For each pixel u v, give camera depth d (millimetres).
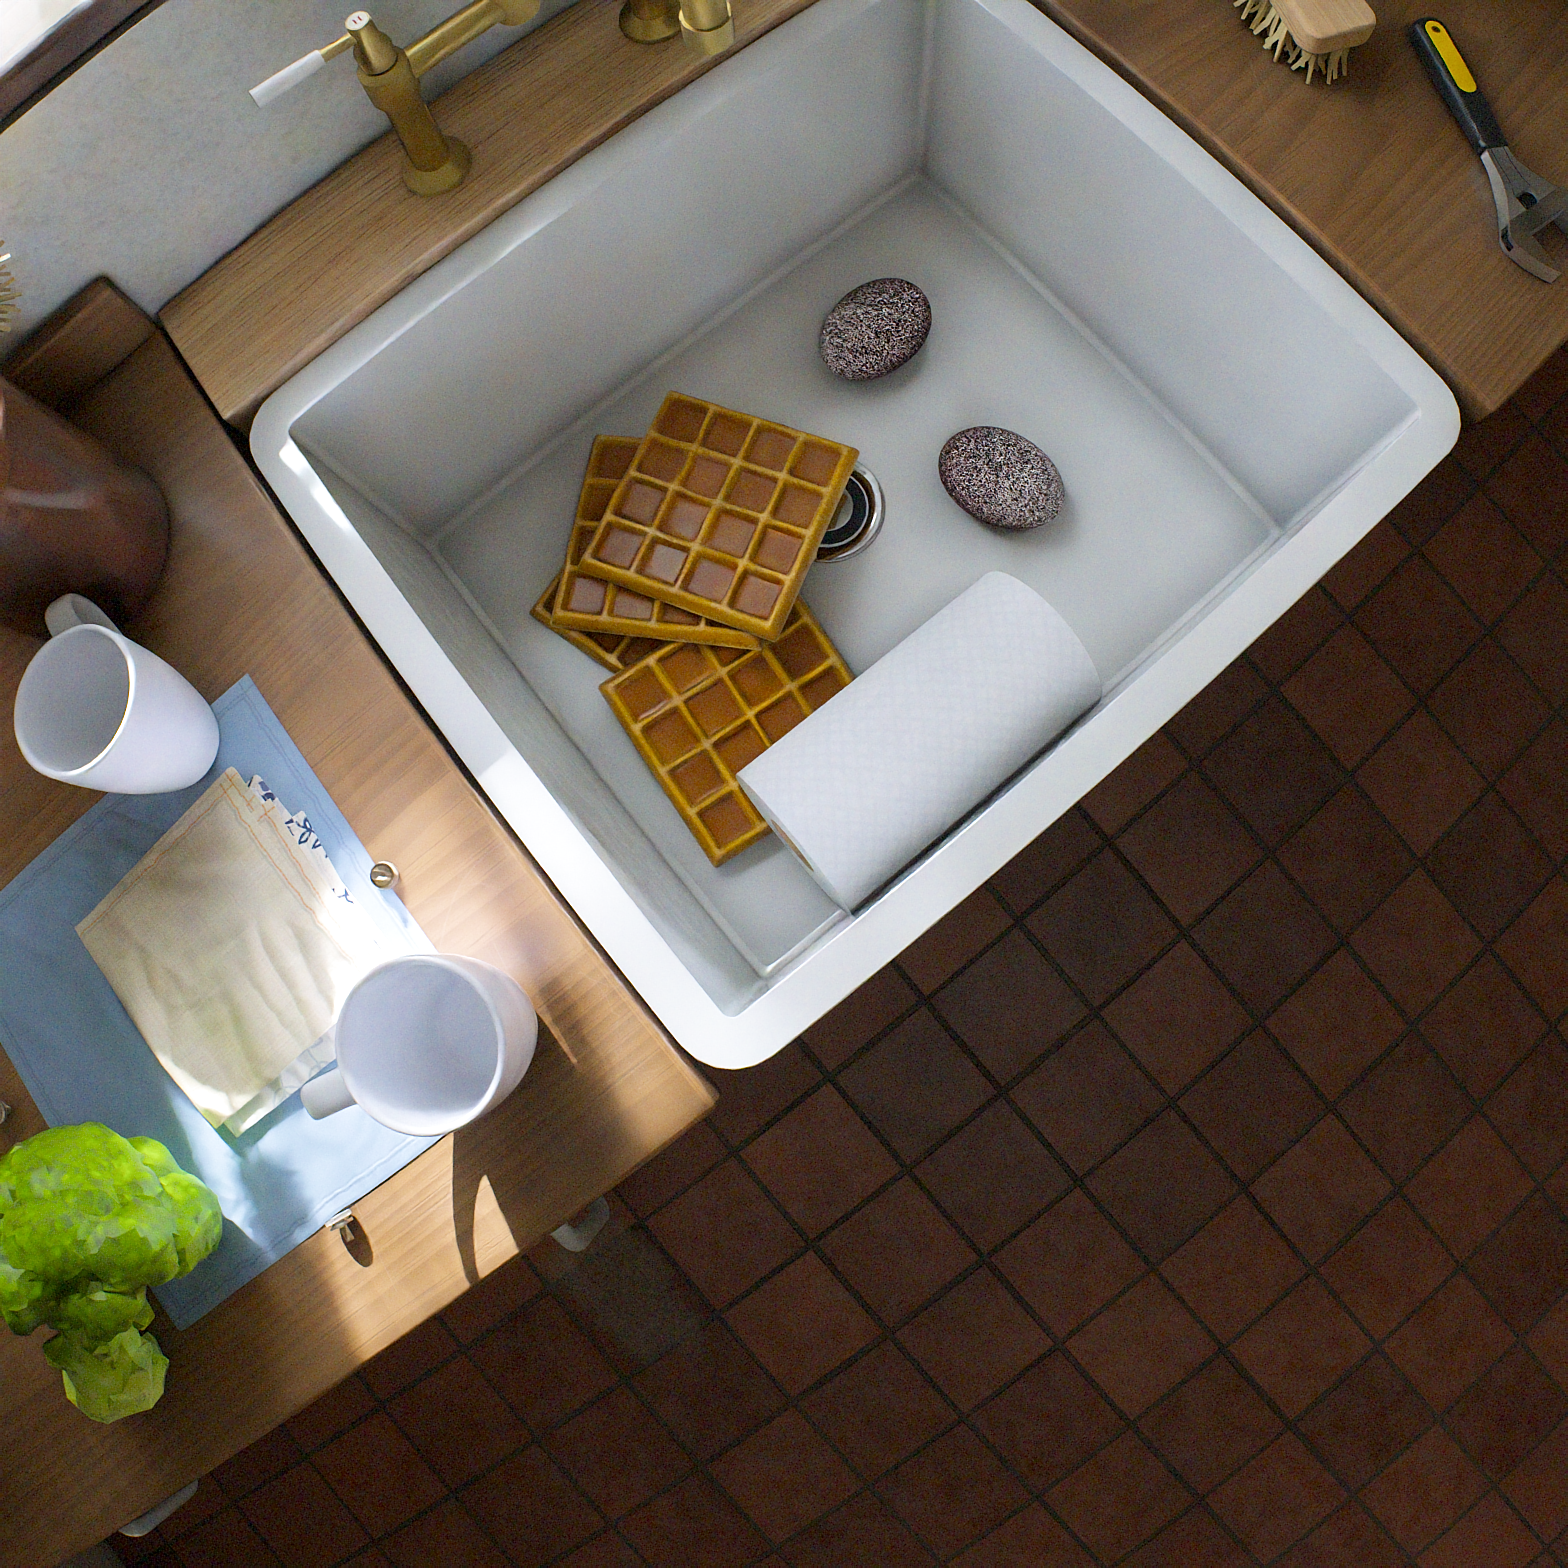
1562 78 678
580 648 892
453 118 724
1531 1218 1319
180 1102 593
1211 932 1449
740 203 839
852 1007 1464
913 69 835
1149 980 1442
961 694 743
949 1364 1348
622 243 783
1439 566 1531
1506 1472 1237
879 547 903
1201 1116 1396
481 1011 587
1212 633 622
